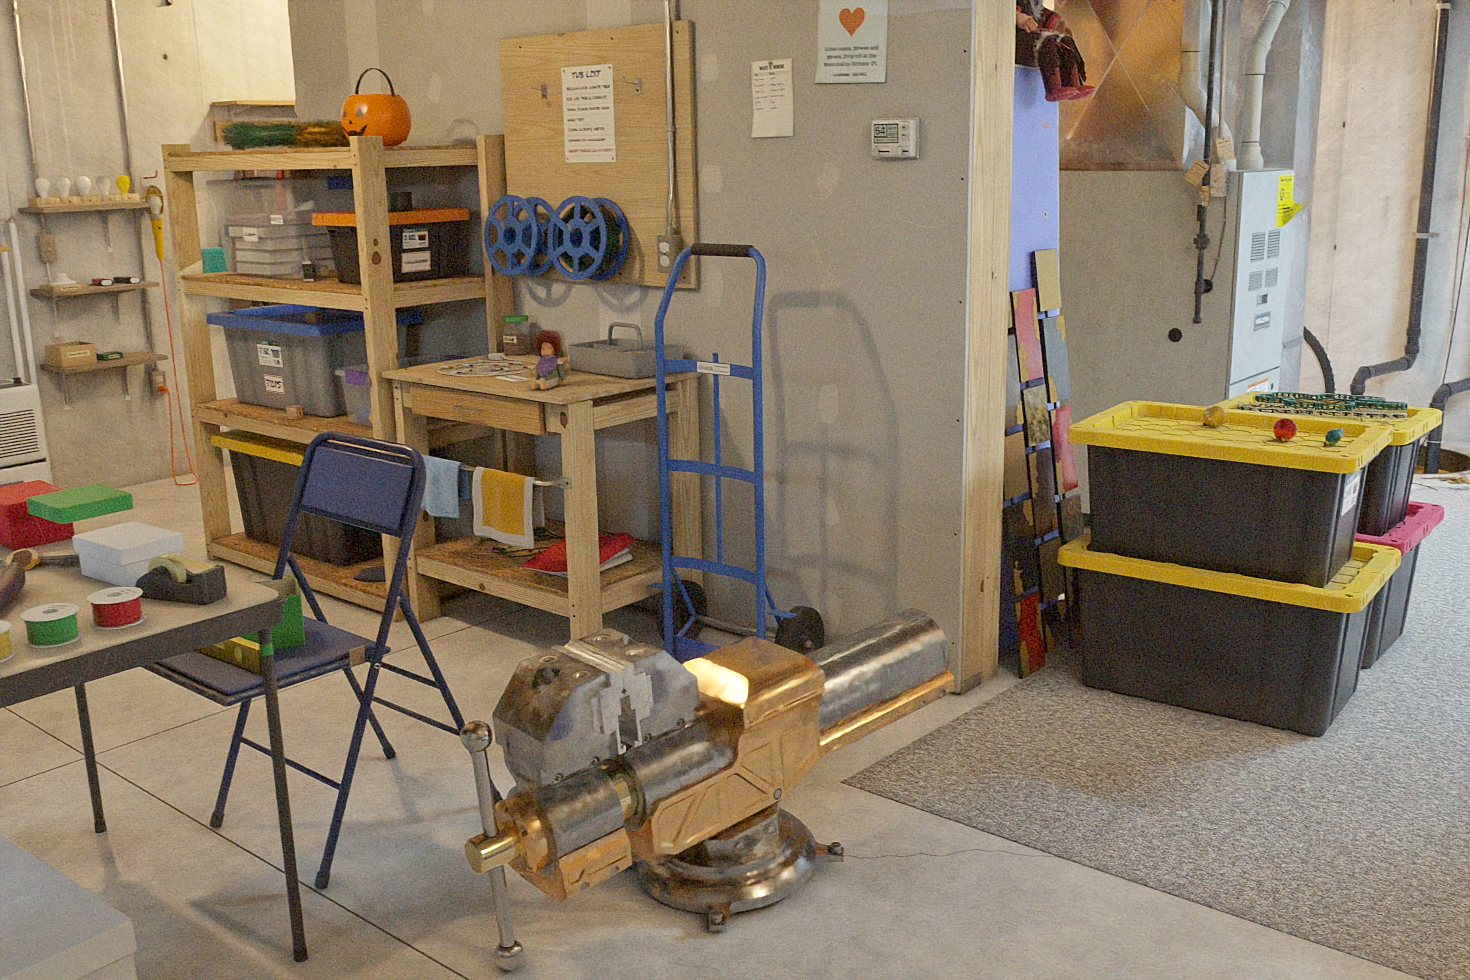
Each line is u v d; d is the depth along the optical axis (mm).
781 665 2697
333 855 2757
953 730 3453
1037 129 3797
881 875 2773
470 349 4702
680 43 3809
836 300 3660
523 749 2415
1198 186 4655
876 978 2428
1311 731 3360
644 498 4288
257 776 3266
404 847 2920
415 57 4591
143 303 6135
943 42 3303
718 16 3730
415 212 4272
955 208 3372
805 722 2751
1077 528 3998
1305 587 3270
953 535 3565
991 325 3513
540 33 4185
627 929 2598
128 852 2914
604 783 2480
